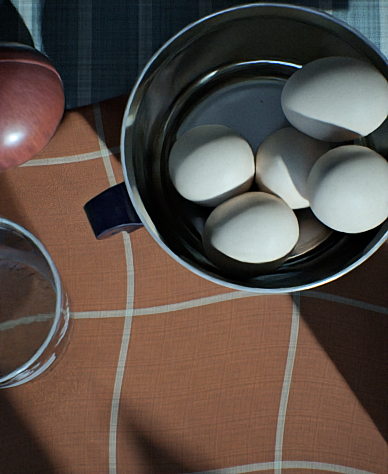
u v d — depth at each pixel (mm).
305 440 691
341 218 629
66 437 691
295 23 677
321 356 699
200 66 699
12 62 672
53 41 731
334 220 632
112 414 694
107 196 642
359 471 688
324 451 690
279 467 688
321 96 645
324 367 697
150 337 701
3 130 663
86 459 690
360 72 647
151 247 710
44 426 691
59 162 718
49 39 731
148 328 702
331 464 689
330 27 668
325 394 695
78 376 696
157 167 699
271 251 648
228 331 701
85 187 715
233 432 692
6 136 664
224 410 694
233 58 705
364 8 733
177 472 688
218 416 693
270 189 663
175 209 704
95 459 690
